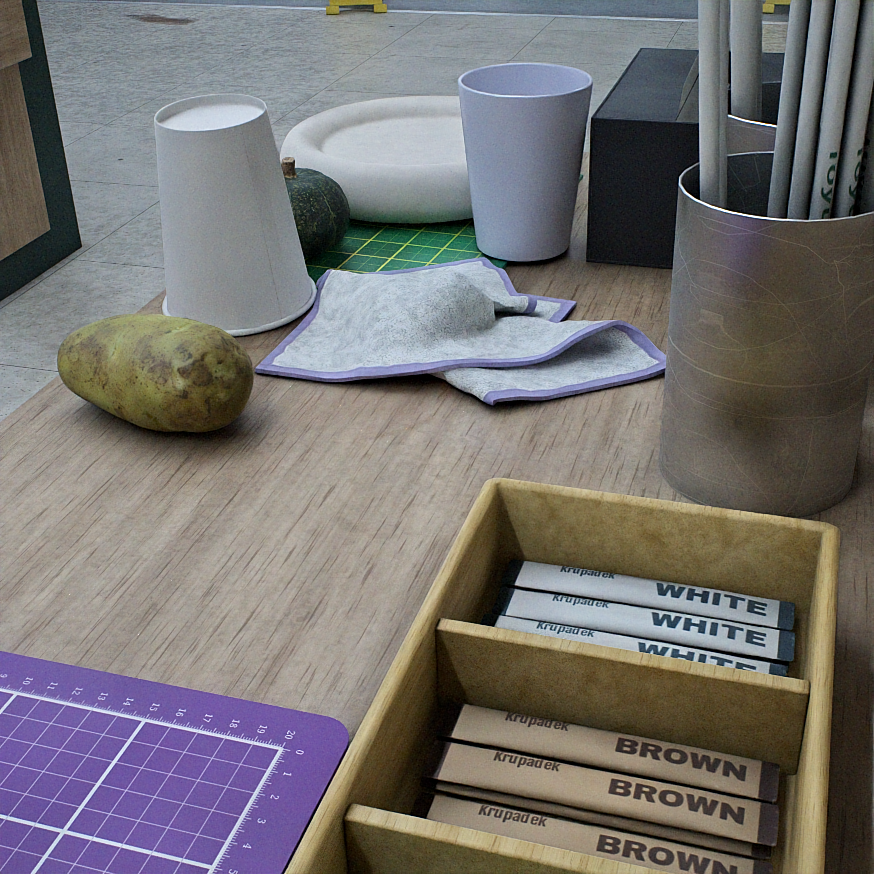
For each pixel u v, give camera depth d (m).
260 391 0.623
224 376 0.562
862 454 0.553
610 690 0.383
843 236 0.450
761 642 0.420
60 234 3.274
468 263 0.748
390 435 0.580
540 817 0.361
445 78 4.879
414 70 5.008
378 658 0.441
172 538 0.511
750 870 0.344
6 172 3.013
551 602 0.441
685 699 0.376
